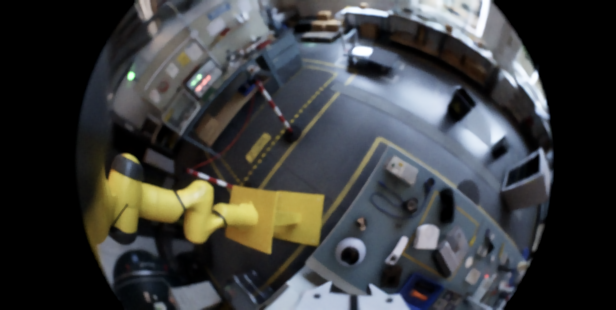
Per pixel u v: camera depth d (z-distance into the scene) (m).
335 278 0.522
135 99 1.325
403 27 1.582
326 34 2.608
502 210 0.657
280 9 2.936
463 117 1.176
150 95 0.993
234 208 0.585
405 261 0.468
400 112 1.575
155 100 1.109
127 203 0.107
